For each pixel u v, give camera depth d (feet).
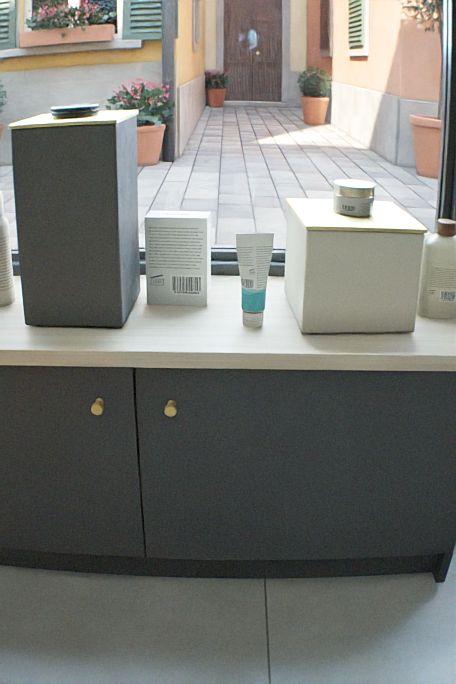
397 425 3.134
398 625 3.313
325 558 3.503
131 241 3.227
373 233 2.874
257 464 3.244
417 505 3.341
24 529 3.479
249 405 3.106
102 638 3.265
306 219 2.944
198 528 3.427
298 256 3.087
